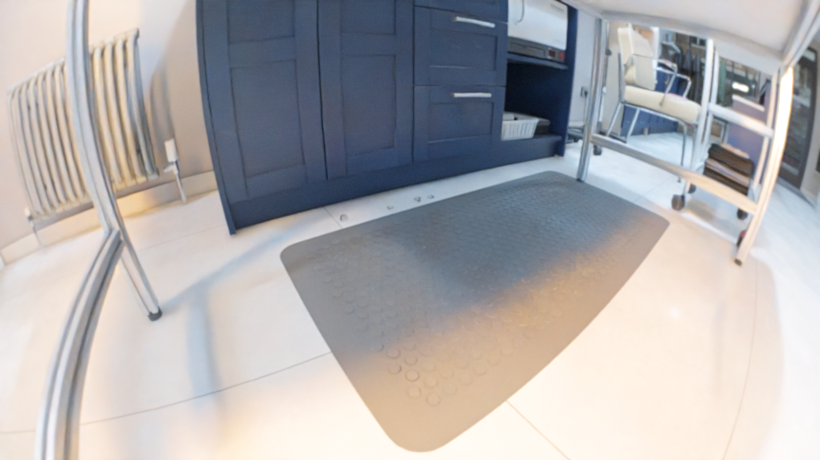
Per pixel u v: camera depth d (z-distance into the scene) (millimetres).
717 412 285
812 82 1171
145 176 860
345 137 859
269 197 854
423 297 596
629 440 305
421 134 982
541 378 430
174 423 324
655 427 310
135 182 843
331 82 758
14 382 218
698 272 630
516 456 322
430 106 960
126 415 305
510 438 347
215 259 704
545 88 1439
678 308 525
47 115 561
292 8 615
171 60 821
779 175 2341
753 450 183
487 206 952
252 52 615
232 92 637
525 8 995
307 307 572
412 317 549
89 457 209
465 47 924
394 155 964
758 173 789
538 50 1136
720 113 701
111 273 334
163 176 988
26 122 440
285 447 331
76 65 248
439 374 441
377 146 926
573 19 1141
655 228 841
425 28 817
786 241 751
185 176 1044
